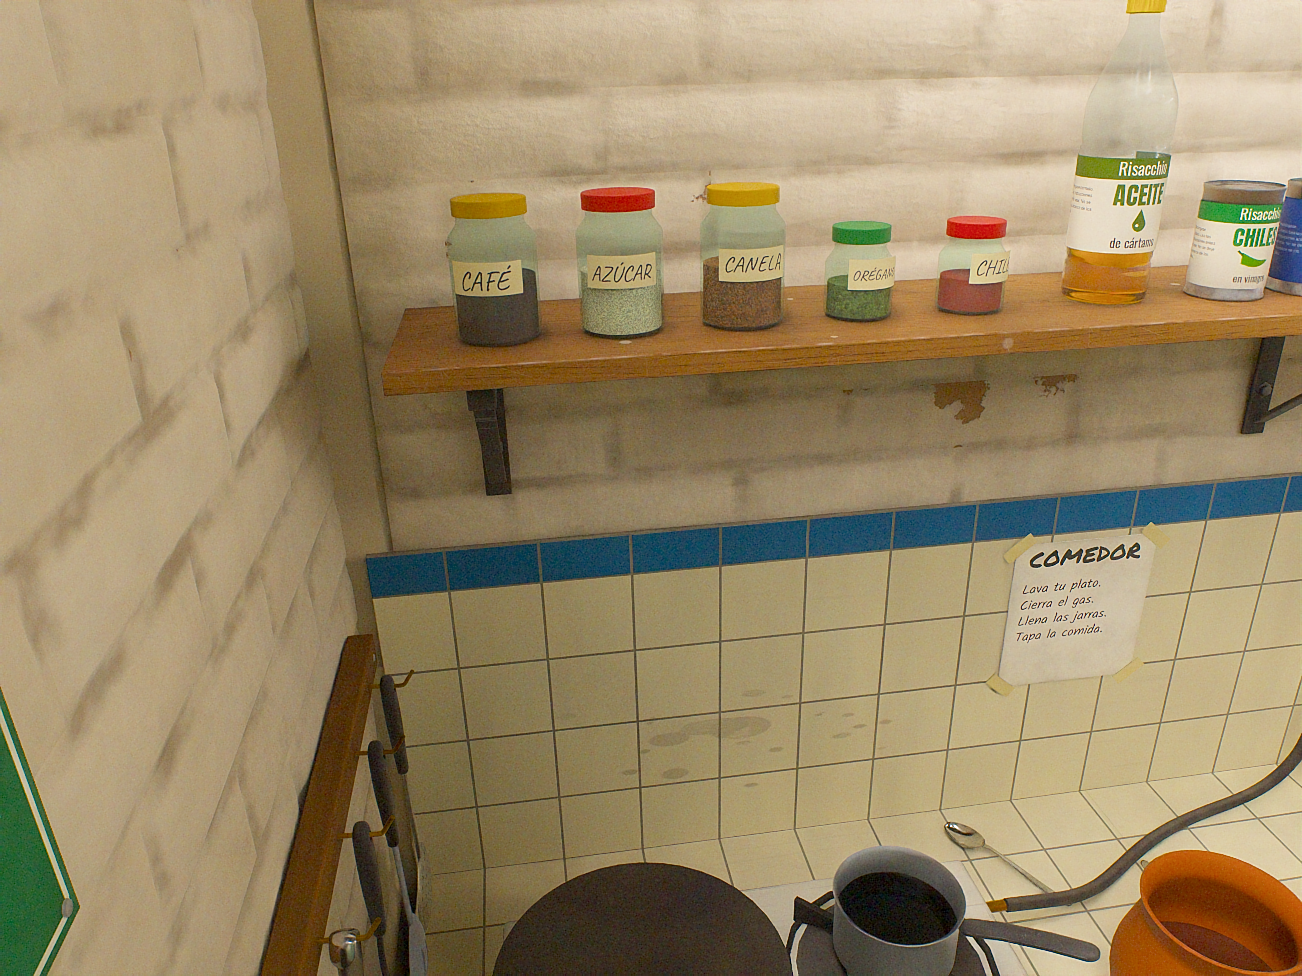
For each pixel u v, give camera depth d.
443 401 1.081
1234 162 1.110
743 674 1.275
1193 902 1.120
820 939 1.124
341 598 1.100
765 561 1.211
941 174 1.066
